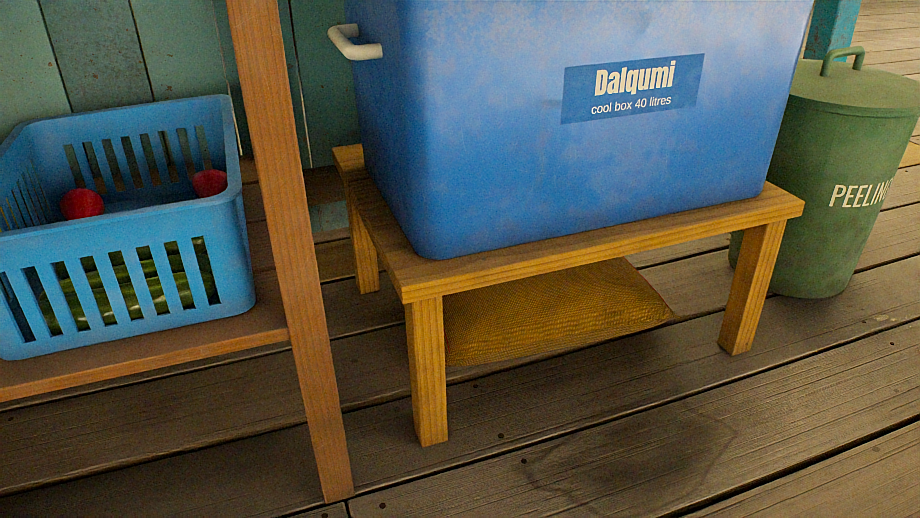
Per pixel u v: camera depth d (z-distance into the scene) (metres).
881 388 1.001
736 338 1.058
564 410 0.981
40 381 0.612
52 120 0.866
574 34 0.697
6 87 1.073
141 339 0.668
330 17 1.213
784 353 1.084
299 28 1.203
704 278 1.295
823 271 1.180
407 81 0.677
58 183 0.908
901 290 1.241
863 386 1.007
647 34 0.729
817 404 0.976
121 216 0.592
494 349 1.042
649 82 0.764
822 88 1.037
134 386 1.038
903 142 1.049
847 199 1.089
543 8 0.669
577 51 0.709
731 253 1.322
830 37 1.530
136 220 0.609
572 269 1.132
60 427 0.957
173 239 0.632
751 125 0.860
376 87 0.820
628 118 0.781
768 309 1.197
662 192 0.865
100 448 0.920
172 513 0.825
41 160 0.877
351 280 1.311
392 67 0.710
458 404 0.997
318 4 1.194
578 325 1.076
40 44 1.061
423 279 0.762
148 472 0.885
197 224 0.633
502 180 0.763
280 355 1.105
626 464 0.886
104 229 0.602
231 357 1.102
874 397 0.984
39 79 1.087
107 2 1.068
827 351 1.086
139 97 1.162
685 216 0.891
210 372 1.068
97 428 0.955
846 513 0.800
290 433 0.949
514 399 1.005
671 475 0.866
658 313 1.109
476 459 0.905
